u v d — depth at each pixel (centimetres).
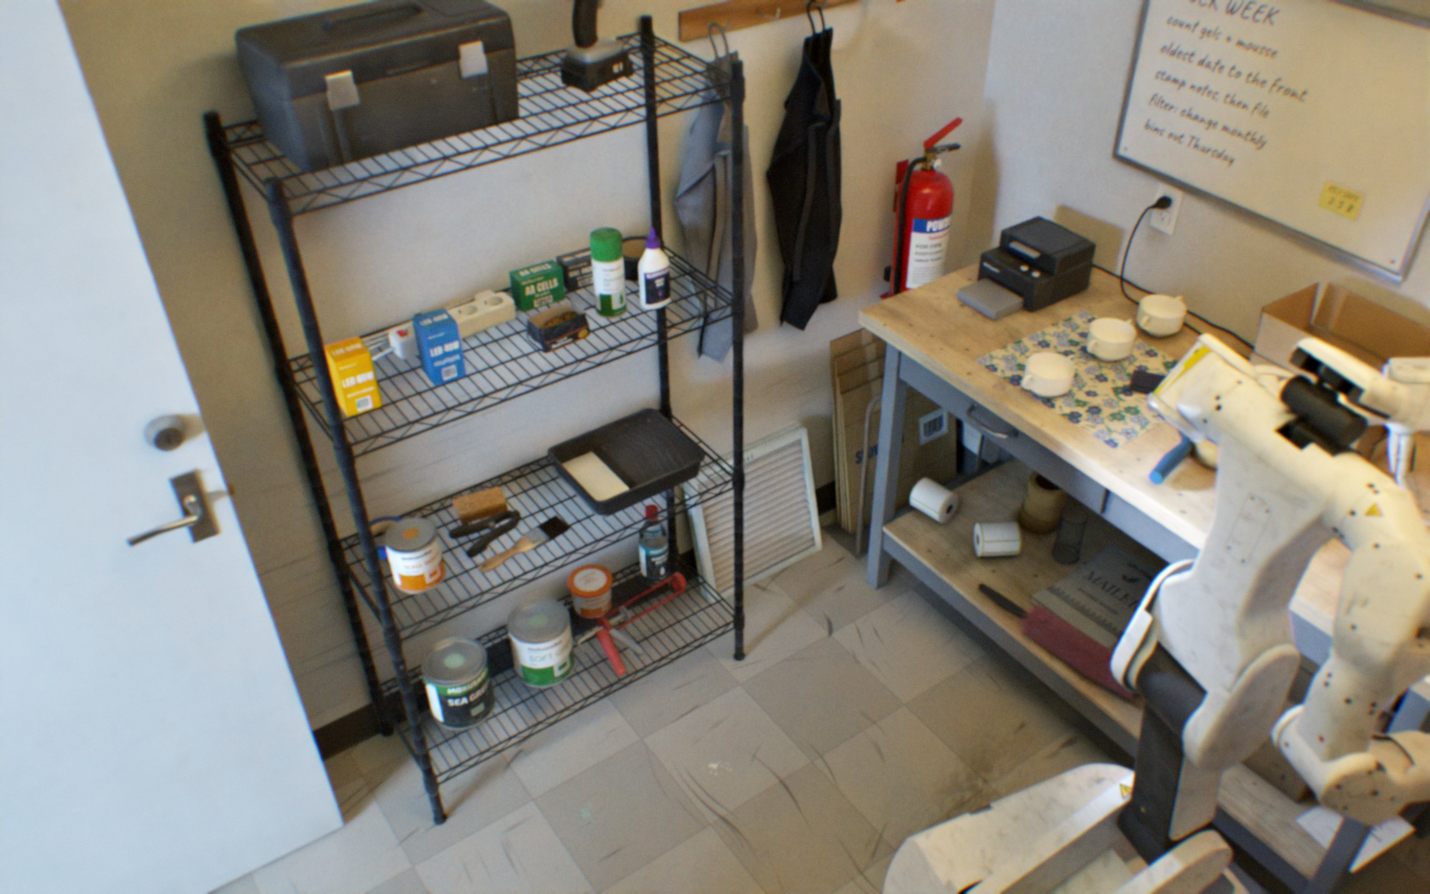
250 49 182.1
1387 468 235.6
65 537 198.9
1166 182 275.1
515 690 286.0
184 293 212.1
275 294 222.5
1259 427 163.0
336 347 211.3
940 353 268.5
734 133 225.0
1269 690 175.0
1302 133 242.3
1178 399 177.7
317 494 247.0
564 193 249.5
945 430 362.6
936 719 299.5
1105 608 293.4
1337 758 152.8
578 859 267.6
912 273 309.5
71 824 229.8
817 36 259.3
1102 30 274.4
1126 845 237.9
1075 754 291.0
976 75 306.7
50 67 162.6
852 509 350.6
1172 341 272.7
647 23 237.4
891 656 316.3
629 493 263.9
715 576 329.0
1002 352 268.7
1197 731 178.2
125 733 226.0
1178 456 231.7
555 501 293.3
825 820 275.9
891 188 309.0
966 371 262.7
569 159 246.1
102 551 204.0
